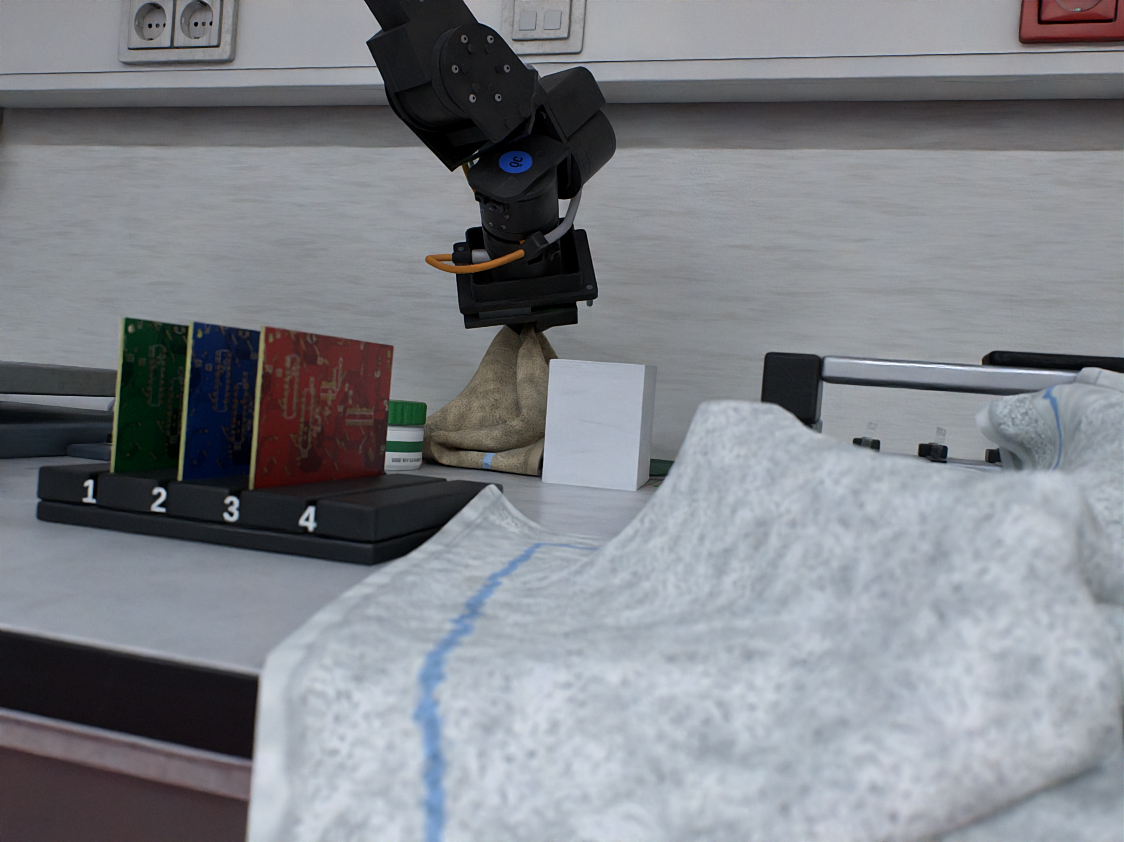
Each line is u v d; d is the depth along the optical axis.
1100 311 0.873
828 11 0.867
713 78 0.898
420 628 0.240
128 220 1.166
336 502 0.340
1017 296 0.892
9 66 1.123
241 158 1.123
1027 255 0.890
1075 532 0.184
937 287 0.911
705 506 0.276
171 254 1.148
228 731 0.212
